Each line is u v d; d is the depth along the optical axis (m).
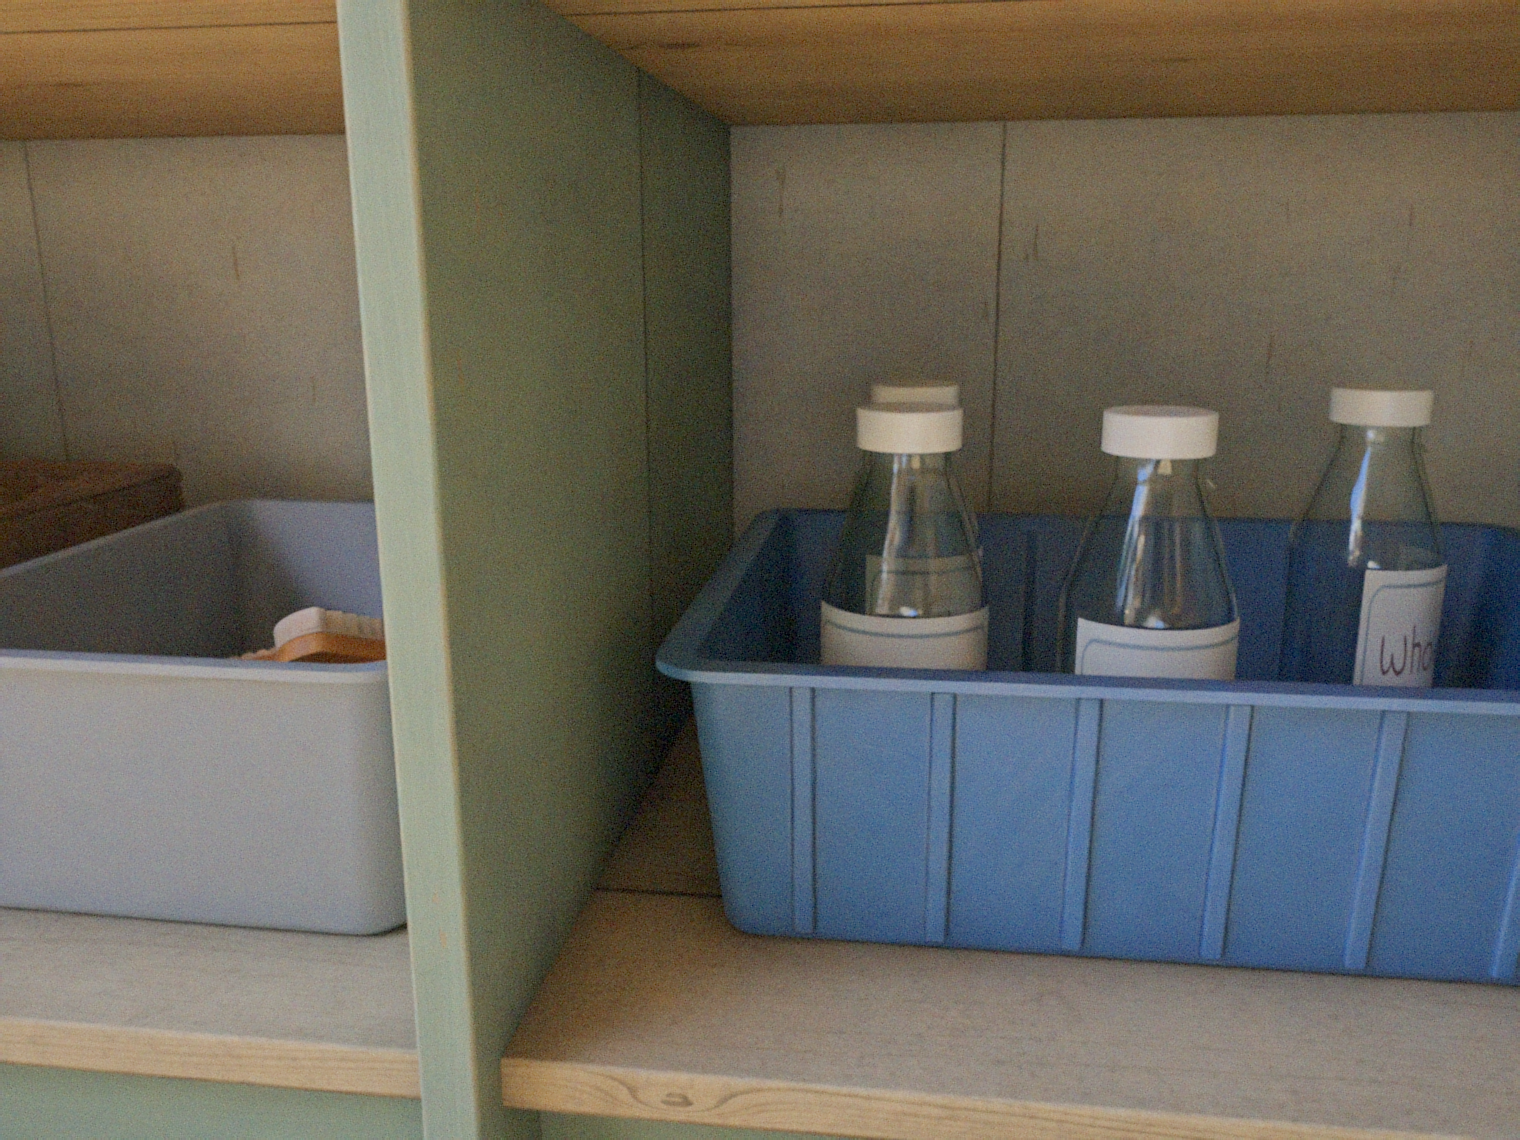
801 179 0.861
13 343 0.969
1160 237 0.838
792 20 0.483
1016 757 0.470
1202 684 0.447
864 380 0.887
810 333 0.884
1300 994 0.474
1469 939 0.470
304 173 0.907
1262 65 0.599
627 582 0.601
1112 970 0.490
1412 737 0.447
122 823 0.512
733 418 0.906
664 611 0.687
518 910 0.452
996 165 0.842
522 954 0.458
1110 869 0.481
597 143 0.526
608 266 0.549
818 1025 0.456
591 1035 0.451
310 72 0.606
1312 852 0.467
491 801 0.421
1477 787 0.450
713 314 0.810
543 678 0.474
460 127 0.376
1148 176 0.830
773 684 0.461
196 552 0.764
